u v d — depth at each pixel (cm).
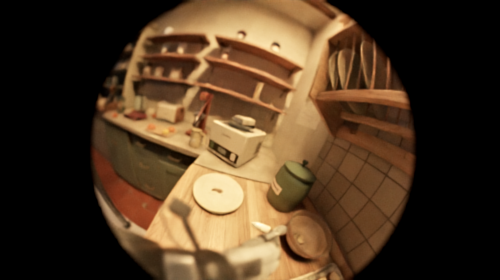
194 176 40.4
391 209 9.5
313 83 31.9
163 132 57.6
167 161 64.9
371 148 22.1
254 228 28.7
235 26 67.2
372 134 23.2
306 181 33.0
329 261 17.3
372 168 21.3
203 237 20.1
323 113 36.5
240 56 85.5
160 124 72.8
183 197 28.8
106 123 37.2
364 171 24.3
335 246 20.5
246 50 77.5
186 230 7.4
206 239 19.9
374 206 15.9
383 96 8.9
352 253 13.7
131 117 52.9
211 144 63.8
